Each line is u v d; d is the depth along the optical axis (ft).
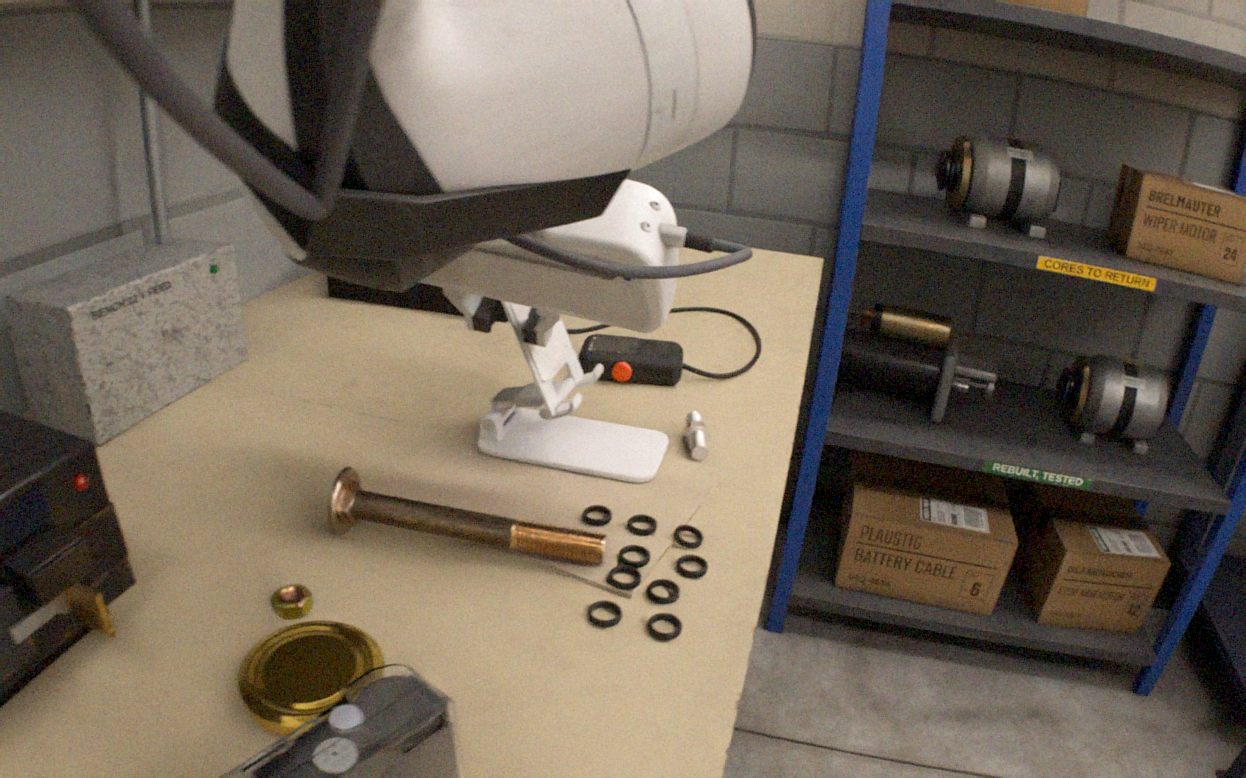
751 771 4.331
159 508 1.477
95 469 1.045
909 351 4.969
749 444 1.882
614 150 0.758
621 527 1.523
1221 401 5.146
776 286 3.122
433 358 2.263
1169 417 5.193
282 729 0.990
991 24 3.846
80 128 1.814
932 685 4.983
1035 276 5.289
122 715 0.989
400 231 0.642
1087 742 4.427
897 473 5.587
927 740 4.532
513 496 1.603
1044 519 5.170
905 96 5.083
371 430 1.844
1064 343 5.408
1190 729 4.431
